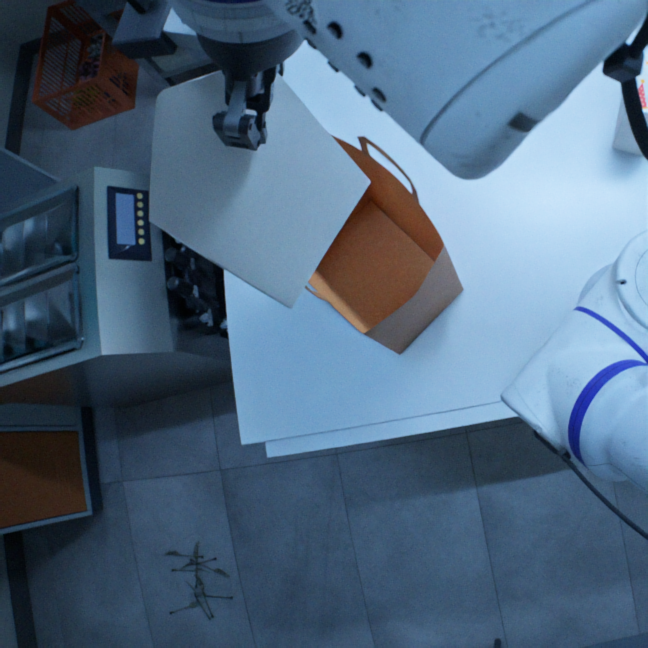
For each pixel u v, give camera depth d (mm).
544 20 145
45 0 1832
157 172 359
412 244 1043
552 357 756
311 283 766
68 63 2066
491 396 999
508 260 1041
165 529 1739
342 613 1710
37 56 2076
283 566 1732
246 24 239
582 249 1047
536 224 1054
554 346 768
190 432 1802
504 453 1811
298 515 1764
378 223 1049
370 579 1733
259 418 985
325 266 1034
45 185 1640
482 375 1005
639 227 1056
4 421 1329
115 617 1672
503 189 1065
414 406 994
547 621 1718
